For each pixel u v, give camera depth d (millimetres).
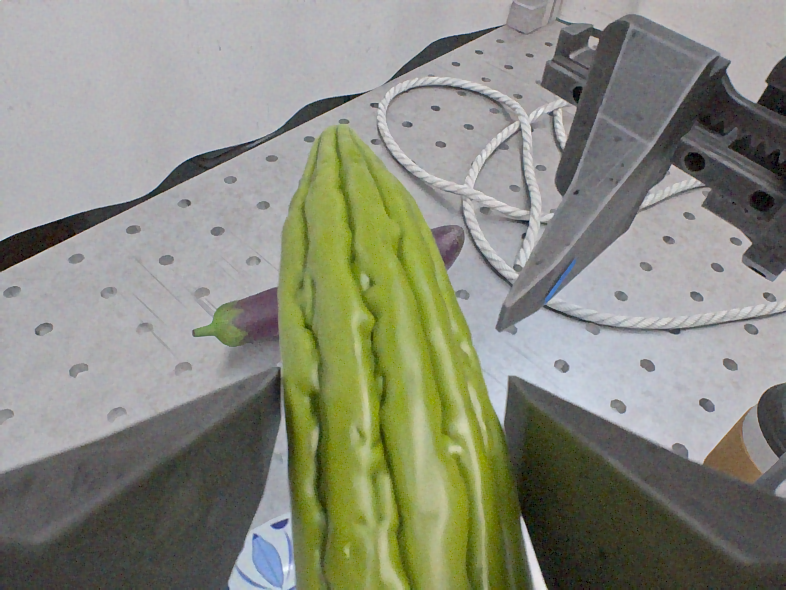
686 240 539
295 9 537
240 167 547
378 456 77
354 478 75
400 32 656
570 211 124
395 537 74
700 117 150
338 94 645
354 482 75
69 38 389
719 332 467
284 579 302
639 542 54
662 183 595
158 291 439
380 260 92
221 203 511
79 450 57
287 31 539
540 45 778
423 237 102
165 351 405
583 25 170
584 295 480
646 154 130
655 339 455
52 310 419
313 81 615
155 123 488
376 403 81
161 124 496
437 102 657
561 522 71
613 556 59
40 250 853
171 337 413
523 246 497
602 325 460
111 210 616
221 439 69
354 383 80
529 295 120
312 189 105
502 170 584
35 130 420
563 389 416
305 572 77
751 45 700
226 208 508
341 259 92
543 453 77
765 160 147
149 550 55
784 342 466
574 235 121
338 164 112
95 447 58
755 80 713
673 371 436
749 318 480
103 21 399
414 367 82
